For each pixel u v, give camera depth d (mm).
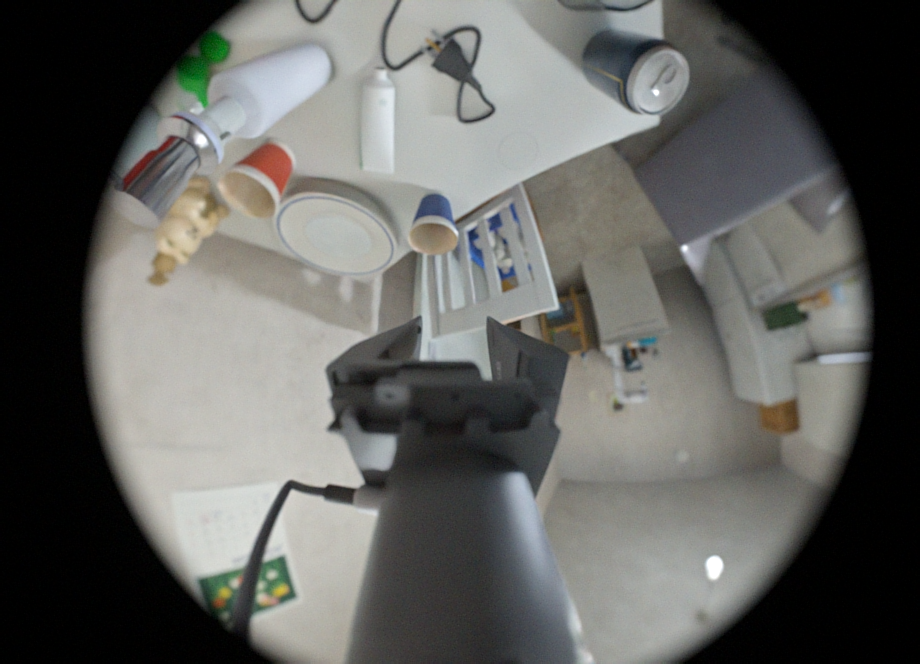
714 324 1488
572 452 2219
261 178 127
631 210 1093
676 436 1518
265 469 265
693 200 387
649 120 151
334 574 257
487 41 98
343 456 439
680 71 51
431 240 330
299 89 73
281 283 403
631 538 901
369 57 97
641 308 1376
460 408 56
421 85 137
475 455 52
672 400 1656
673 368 1728
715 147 277
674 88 64
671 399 1666
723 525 555
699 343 1578
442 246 329
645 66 59
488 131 200
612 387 2138
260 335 340
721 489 880
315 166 200
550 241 1495
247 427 265
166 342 152
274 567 165
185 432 150
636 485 1573
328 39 67
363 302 627
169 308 163
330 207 246
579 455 2154
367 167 225
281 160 150
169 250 105
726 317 1246
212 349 238
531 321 2285
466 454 52
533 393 62
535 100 158
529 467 60
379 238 340
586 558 863
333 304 533
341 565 285
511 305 472
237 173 123
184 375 176
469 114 177
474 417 52
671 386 1700
